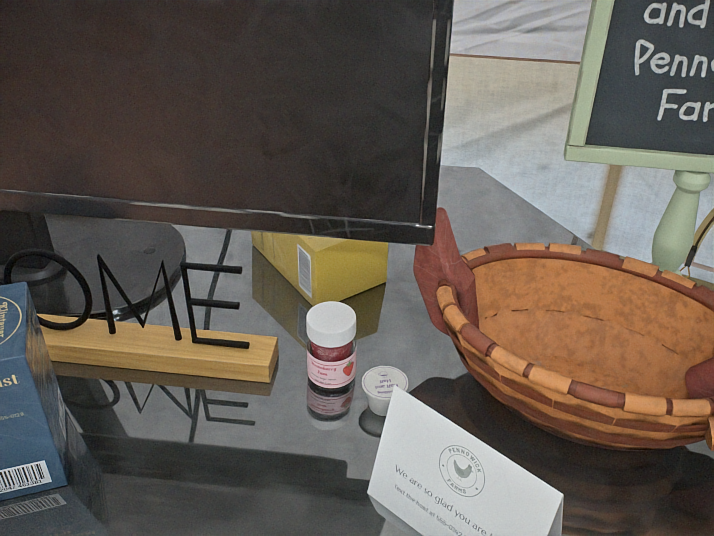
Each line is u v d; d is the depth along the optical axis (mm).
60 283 725
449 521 508
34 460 532
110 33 440
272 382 639
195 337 639
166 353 635
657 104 602
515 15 1364
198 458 576
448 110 1713
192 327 632
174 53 443
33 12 439
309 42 429
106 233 790
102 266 606
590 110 608
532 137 1720
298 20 422
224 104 458
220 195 496
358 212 490
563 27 1407
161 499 547
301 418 608
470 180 897
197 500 547
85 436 592
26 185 511
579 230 1843
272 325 694
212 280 745
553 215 1831
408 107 444
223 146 475
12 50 454
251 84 448
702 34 566
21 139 490
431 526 520
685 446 591
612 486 561
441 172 911
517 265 642
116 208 511
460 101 1696
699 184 623
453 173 909
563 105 1669
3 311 512
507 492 472
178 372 644
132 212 511
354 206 488
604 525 535
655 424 513
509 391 557
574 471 571
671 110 603
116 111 470
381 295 730
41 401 507
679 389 607
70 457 576
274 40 430
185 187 496
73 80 461
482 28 1442
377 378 607
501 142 1740
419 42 421
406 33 419
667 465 576
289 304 718
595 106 611
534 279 651
